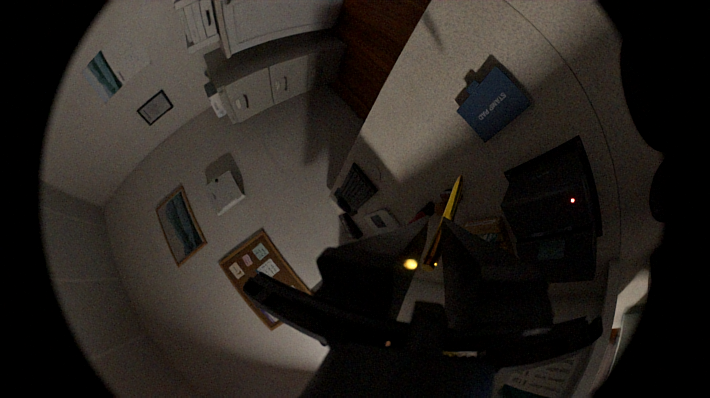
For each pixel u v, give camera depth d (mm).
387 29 798
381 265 52
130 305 532
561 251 100
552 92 101
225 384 658
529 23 66
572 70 57
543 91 111
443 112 267
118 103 388
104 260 441
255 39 715
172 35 429
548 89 103
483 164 259
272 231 1180
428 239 539
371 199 705
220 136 1245
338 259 57
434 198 416
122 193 790
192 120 1200
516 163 203
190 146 1146
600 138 60
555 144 132
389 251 59
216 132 1243
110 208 681
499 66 143
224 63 800
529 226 154
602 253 78
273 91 1089
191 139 1161
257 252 1105
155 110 774
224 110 1000
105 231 579
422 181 418
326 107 1568
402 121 356
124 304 462
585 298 102
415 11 590
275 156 1327
